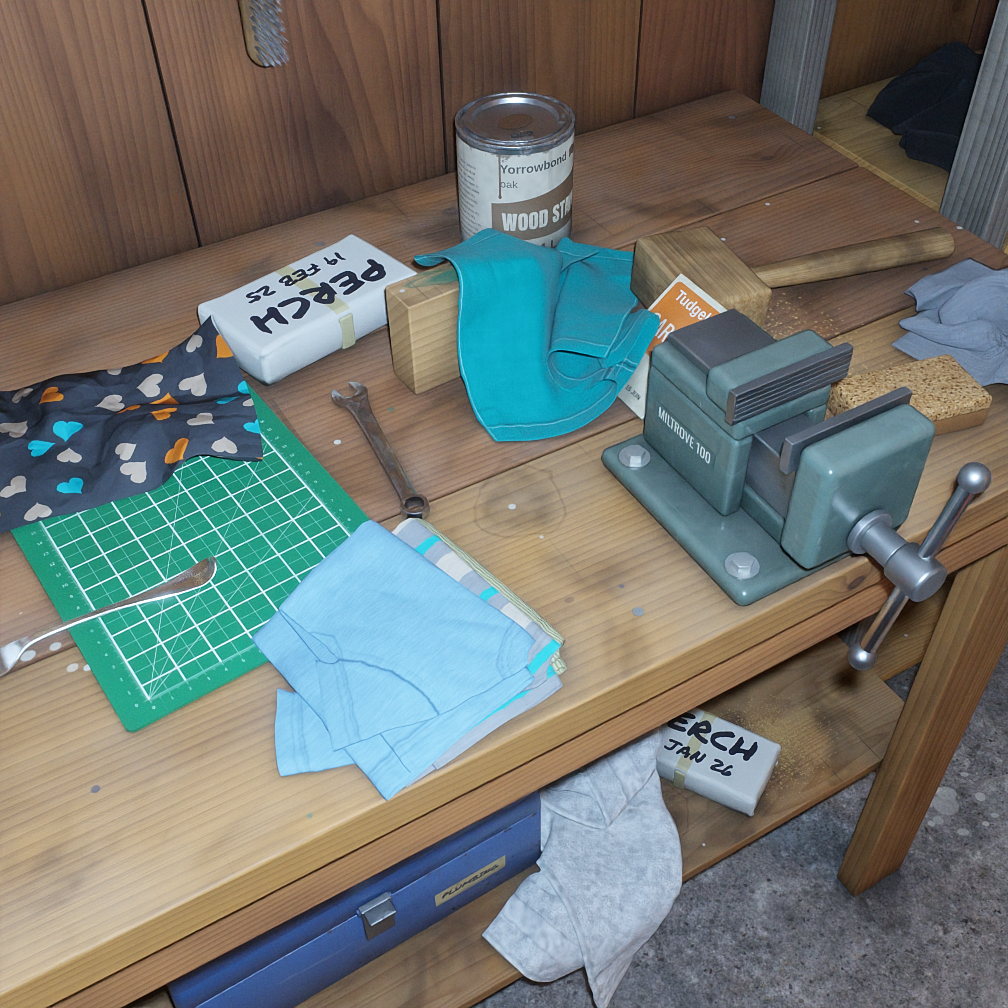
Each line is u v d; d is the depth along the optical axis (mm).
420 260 944
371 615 748
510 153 1012
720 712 1482
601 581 808
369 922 1149
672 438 843
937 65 1458
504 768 736
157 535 841
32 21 931
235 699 740
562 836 1330
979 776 1752
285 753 703
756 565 790
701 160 1232
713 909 1607
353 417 938
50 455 895
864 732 1457
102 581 809
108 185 1047
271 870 669
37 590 809
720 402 761
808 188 1187
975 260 1083
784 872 1645
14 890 649
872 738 1451
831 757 1432
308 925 1132
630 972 1546
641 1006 1513
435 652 725
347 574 768
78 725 728
